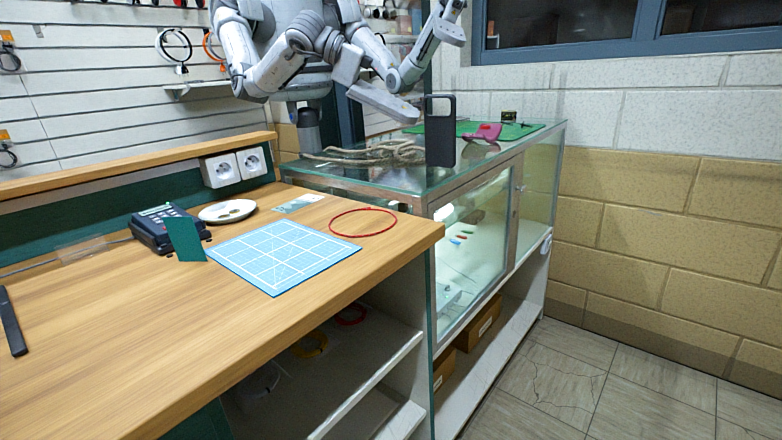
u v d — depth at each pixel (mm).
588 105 1348
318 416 649
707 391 1342
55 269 631
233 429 636
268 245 653
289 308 482
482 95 1596
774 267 1173
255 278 551
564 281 1659
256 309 485
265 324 455
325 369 749
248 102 2505
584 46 1368
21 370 409
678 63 1147
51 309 518
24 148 1716
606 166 1381
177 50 2112
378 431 895
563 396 1364
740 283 1247
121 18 1887
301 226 722
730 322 1303
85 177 672
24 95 1688
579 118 1383
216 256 627
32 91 1696
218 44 2276
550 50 1446
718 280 1281
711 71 1105
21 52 1644
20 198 640
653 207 1330
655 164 1279
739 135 1116
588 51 1366
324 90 1507
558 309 1730
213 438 424
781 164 1081
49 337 460
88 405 358
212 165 854
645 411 1286
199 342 432
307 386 712
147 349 427
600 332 1635
